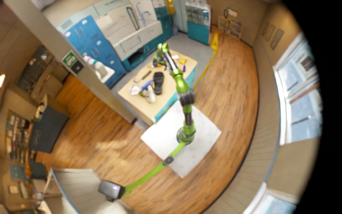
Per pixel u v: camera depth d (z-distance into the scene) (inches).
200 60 78.49
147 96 31.86
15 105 52.75
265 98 30.53
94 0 33.48
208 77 70.50
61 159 80.94
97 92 36.93
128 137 71.35
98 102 90.08
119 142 71.70
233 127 51.32
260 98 40.14
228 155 46.06
